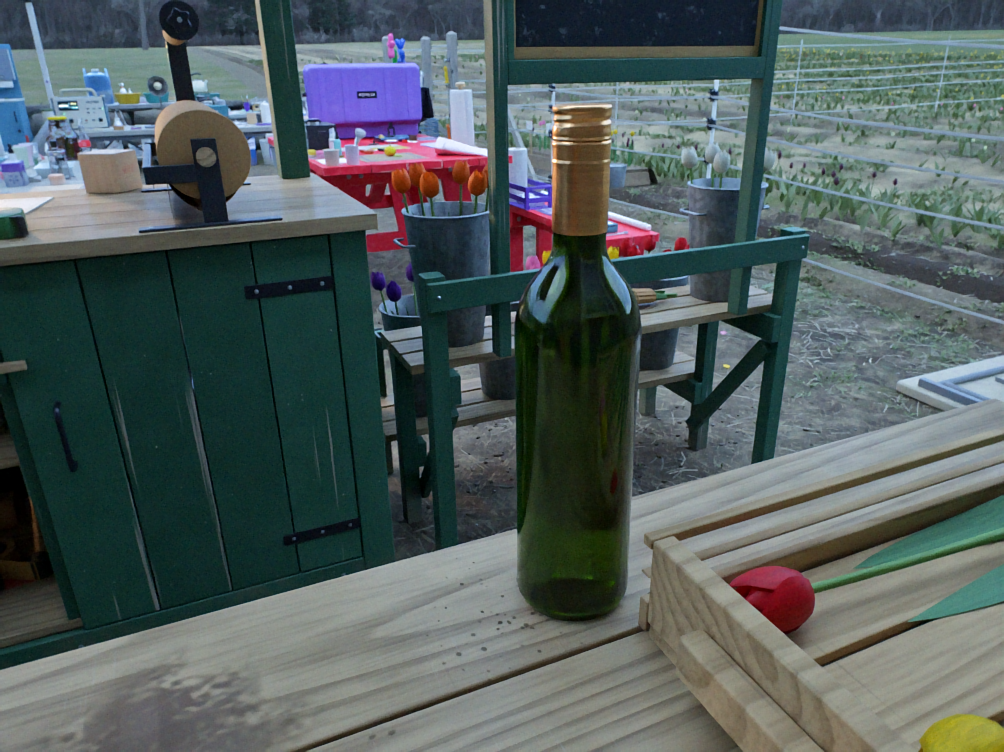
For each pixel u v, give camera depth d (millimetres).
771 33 1613
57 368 1266
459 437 2481
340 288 1419
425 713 408
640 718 403
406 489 1973
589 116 373
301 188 1674
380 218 6119
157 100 8763
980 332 3298
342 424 1522
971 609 465
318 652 452
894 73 23851
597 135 378
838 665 425
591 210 392
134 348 1306
